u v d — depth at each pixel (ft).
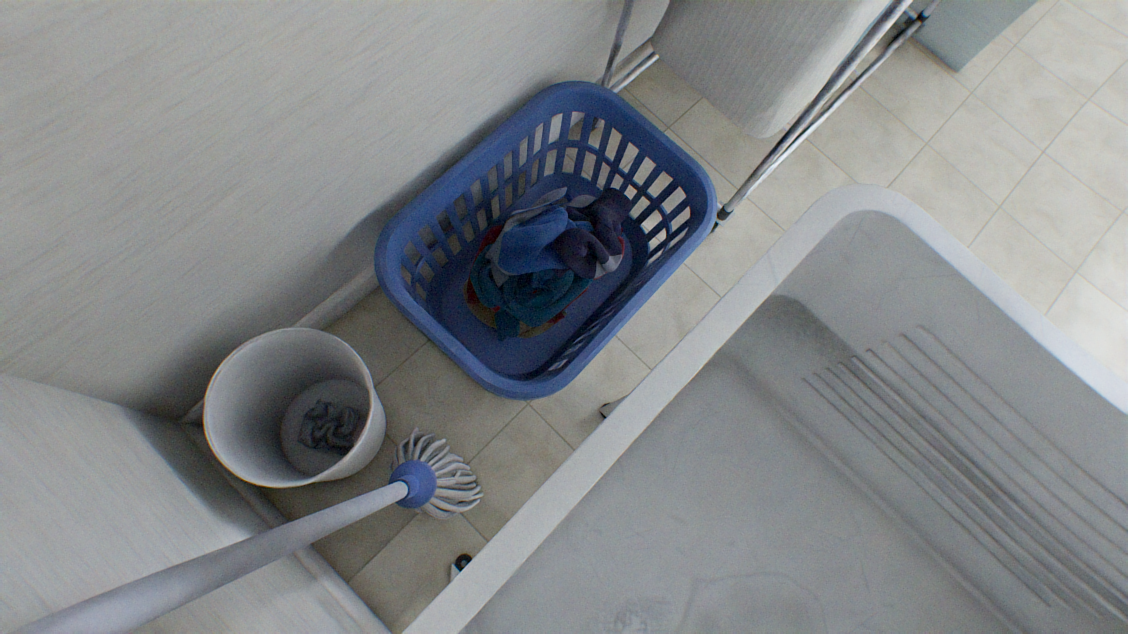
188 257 2.542
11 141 1.648
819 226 1.441
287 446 3.799
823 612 2.217
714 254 4.554
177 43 1.785
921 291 1.573
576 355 3.297
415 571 3.701
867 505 2.349
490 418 4.010
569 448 4.017
